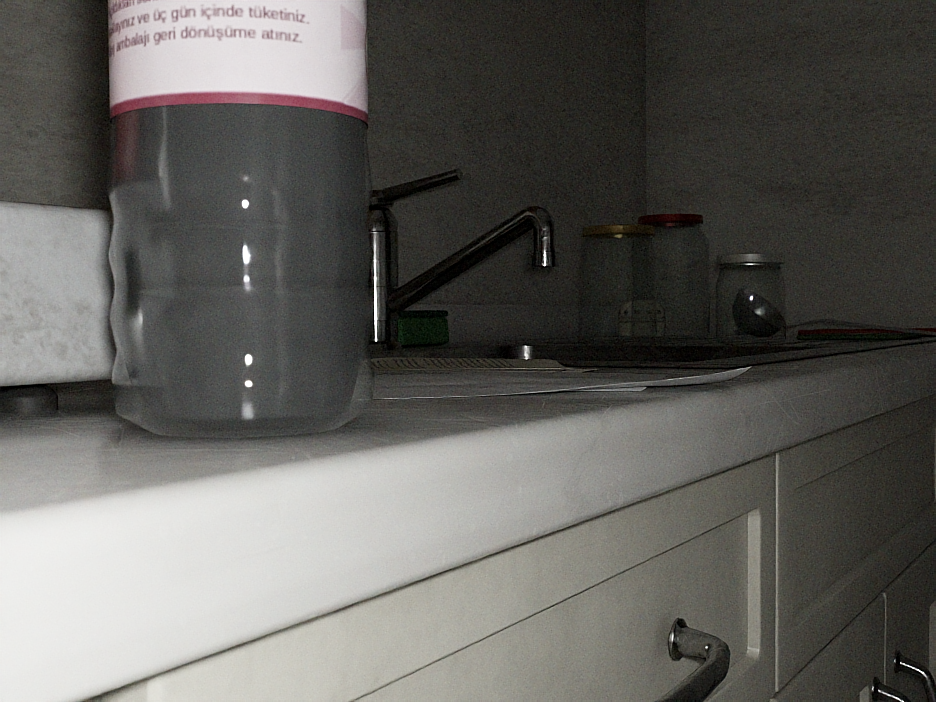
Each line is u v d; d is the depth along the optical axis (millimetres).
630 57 1939
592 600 473
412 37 1385
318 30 338
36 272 416
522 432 373
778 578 675
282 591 269
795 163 1871
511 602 400
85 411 445
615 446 429
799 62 1862
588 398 489
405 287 1136
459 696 385
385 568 304
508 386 554
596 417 421
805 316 1871
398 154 1362
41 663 211
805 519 748
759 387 587
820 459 751
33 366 409
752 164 1907
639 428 448
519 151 1614
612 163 1881
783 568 682
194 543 245
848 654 824
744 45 1907
